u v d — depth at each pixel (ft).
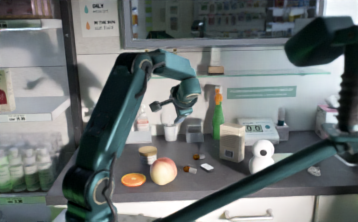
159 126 4.613
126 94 1.847
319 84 4.532
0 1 3.432
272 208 3.191
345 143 1.445
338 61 4.457
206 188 3.149
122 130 1.841
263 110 4.604
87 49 4.300
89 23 4.213
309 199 3.179
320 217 3.236
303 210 3.209
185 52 4.355
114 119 1.806
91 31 4.240
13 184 3.890
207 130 4.653
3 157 3.850
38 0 3.635
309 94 4.565
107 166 1.807
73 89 4.284
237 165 3.630
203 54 4.369
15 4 3.446
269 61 4.424
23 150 3.846
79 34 4.246
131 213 3.152
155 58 2.034
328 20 1.419
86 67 4.361
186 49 4.344
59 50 4.291
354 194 3.189
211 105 4.558
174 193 3.104
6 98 3.663
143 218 2.644
